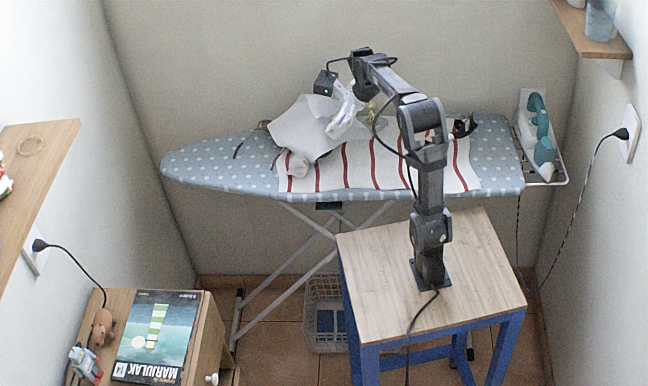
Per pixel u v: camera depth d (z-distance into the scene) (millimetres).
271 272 2369
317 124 1606
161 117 1854
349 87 1583
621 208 1329
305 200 1558
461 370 1919
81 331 1375
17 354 1113
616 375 1313
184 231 2229
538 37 1570
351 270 1435
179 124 1871
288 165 1638
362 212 2102
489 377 1573
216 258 2329
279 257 2300
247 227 2191
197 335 1350
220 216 2158
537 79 1669
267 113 1824
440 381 2045
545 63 1628
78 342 1345
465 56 1638
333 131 1491
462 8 1532
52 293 1290
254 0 1556
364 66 1378
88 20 1489
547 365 1972
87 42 1491
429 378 2060
